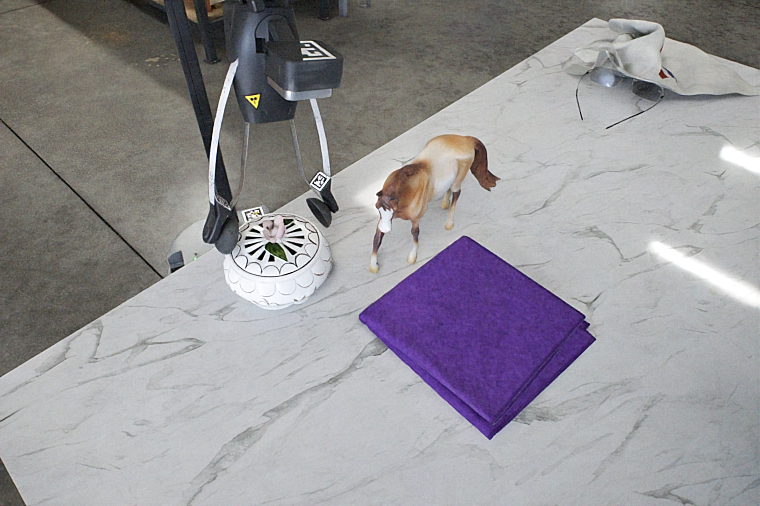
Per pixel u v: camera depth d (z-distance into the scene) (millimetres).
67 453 414
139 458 413
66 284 1483
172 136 2027
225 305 523
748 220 639
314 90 387
